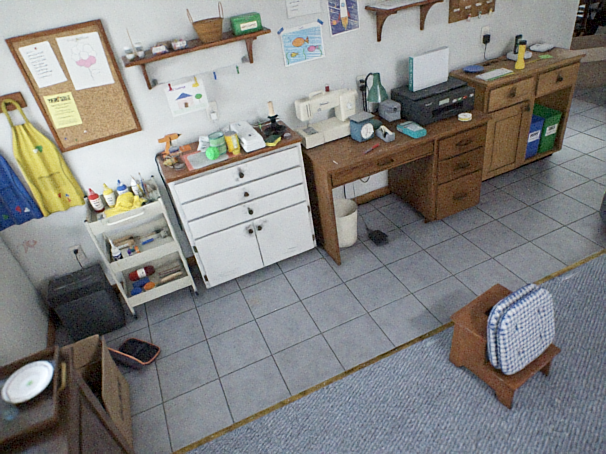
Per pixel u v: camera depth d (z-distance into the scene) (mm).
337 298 2753
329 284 2866
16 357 2244
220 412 2220
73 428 1346
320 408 2160
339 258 2968
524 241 2939
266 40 2661
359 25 2844
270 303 2800
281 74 2802
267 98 2843
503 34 3334
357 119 2732
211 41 2378
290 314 2699
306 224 2944
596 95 4629
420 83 2907
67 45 2265
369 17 2848
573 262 2720
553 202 3240
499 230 3067
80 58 2315
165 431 2177
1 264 2472
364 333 2499
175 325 2761
